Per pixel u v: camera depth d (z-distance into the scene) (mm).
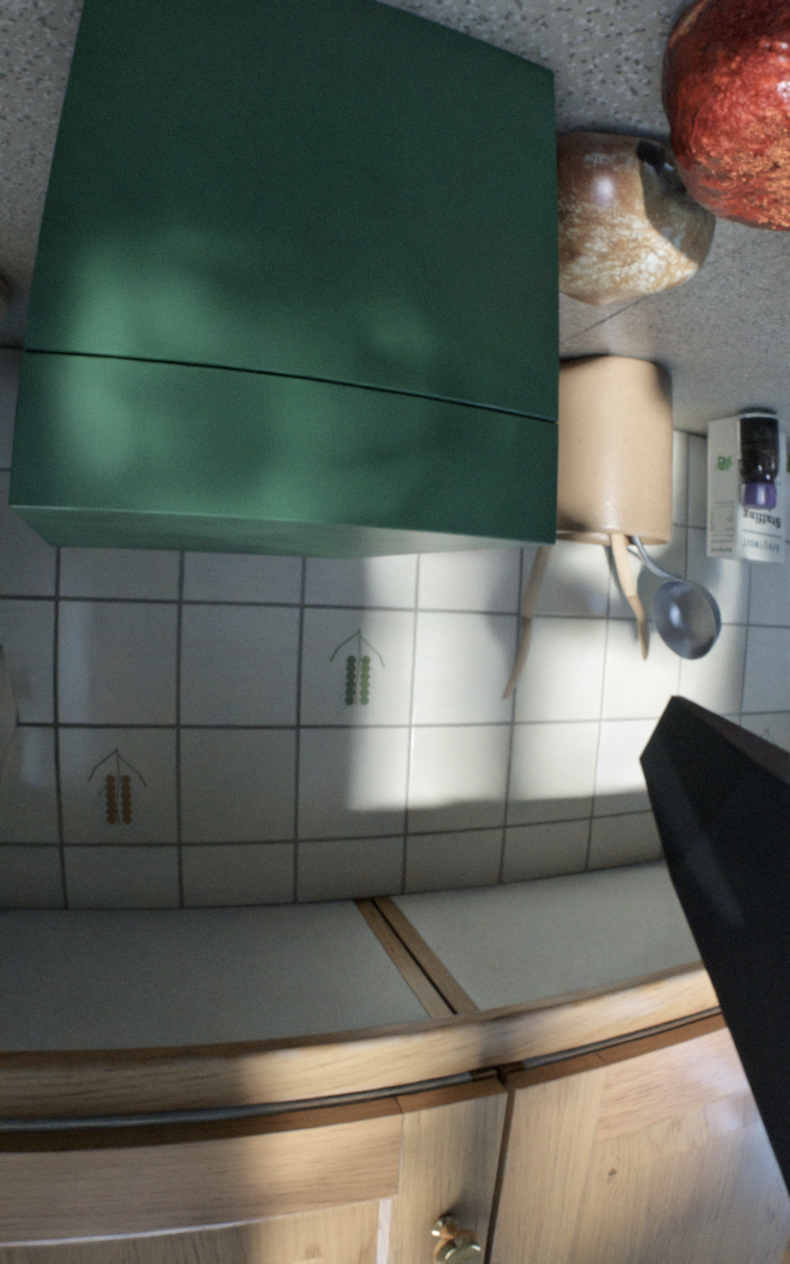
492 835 726
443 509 216
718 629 612
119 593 595
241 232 183
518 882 740
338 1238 367
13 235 352
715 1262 488
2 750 64
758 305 410
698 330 470
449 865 713
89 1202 314
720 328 459
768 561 715
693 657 647
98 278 169
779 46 152
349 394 201
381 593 669
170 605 610
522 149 219
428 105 203
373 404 204
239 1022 454
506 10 193
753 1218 497
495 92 213
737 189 202
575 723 747
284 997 493
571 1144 412
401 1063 390
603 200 257
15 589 566
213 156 177
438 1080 401
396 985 520
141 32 164
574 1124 411
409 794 693
